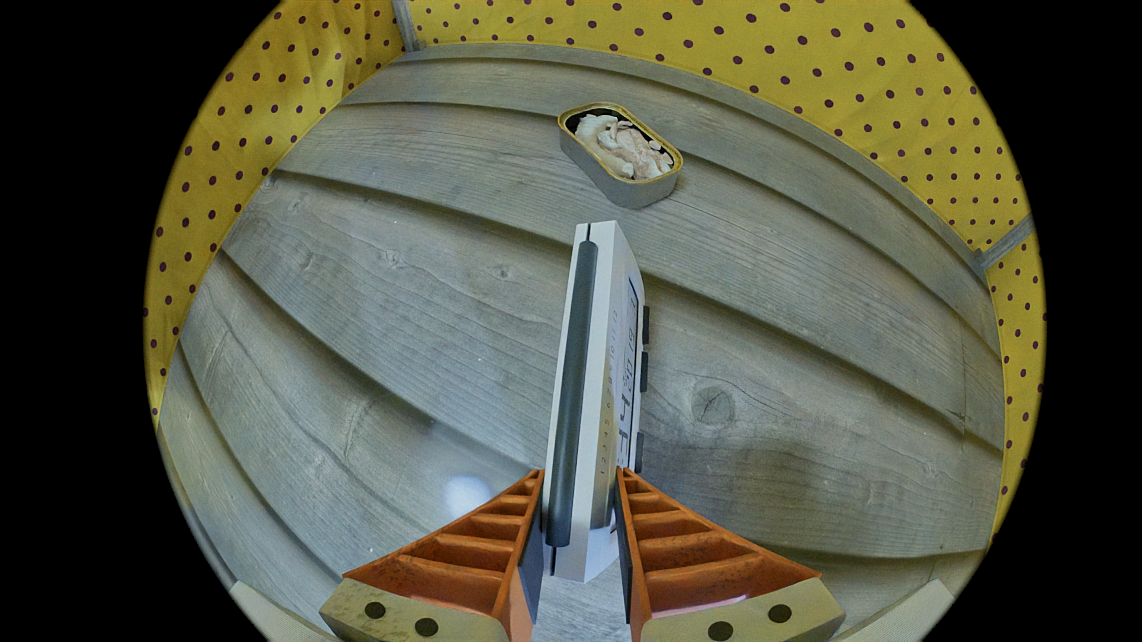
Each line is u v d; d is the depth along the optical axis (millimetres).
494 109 269
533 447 164
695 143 257
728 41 258
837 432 169
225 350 166
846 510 149
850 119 262
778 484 158
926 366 187
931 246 245
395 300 191
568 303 113
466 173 233
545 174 233
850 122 266
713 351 186
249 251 206
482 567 65
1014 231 164
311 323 182
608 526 95
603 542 90
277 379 164
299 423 155
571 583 137
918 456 159
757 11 205
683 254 210
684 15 247
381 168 239
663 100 284
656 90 292
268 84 173
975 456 152
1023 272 156
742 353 186
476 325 187
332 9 180
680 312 195
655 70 314
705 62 297
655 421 171
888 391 179
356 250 205
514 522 76
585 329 104
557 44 336
